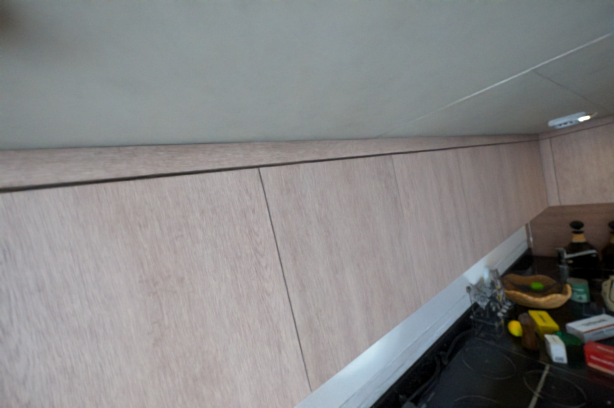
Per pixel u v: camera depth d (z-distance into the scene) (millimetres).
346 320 489
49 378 251
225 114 270
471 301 1226
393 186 609
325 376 450
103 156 289
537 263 1701
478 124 691
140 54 154
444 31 197
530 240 1822
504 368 898
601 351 813
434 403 818
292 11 144
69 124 222
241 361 364
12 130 213
